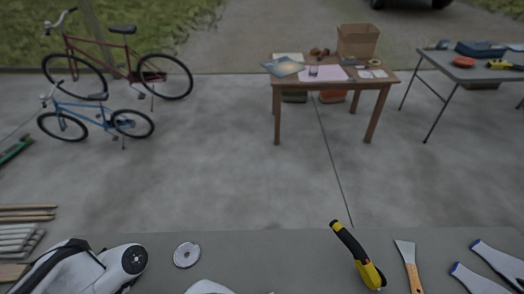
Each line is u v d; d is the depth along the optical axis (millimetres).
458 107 3087
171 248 972
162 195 2108
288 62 2345
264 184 2189
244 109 3099
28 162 2419
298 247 971
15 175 2296
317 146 2565
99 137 2698
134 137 2654
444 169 2313
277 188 2155
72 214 1980
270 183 2198
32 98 3308
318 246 973
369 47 2337
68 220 1940
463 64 2175
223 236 1007
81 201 2071
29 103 3215
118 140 2659
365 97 3292
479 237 1003
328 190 2135
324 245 976
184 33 5060
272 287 865
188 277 892
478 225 1887
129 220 1932
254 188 2157
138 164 2387
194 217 1945
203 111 3071
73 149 2555
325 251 958
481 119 2894
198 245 980
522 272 884
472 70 2166
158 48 4547
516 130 2736
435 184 2180
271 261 931
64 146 2590
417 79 3655
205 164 2380
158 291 859
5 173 2315
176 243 987
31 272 482
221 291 498
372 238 998
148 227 1885
